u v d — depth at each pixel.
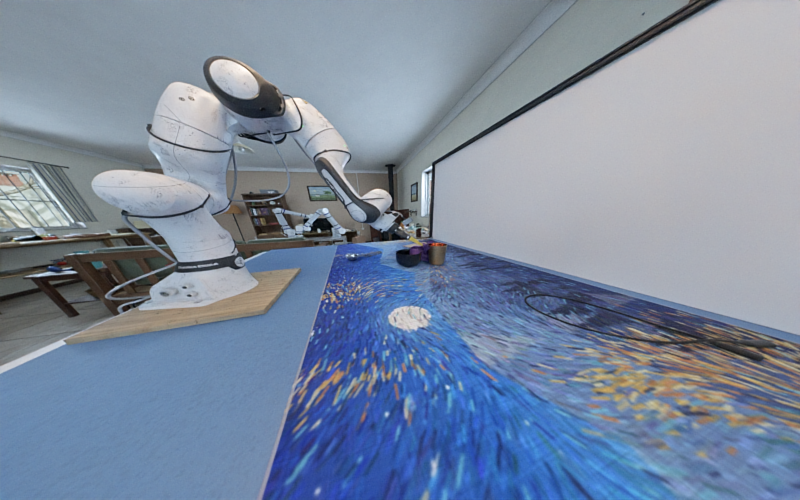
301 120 0.374
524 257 0.670
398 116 1.929
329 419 0.174
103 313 1.522
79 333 0.303
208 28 0.983
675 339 0.263
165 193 0.294
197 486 0.133
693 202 0.329
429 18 0.968
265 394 0.201
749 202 0.284
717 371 0.211
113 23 0.944
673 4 0.624
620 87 0.392
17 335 1.254
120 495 0.130
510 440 0.153
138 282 1.508
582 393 0.191
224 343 0.286
